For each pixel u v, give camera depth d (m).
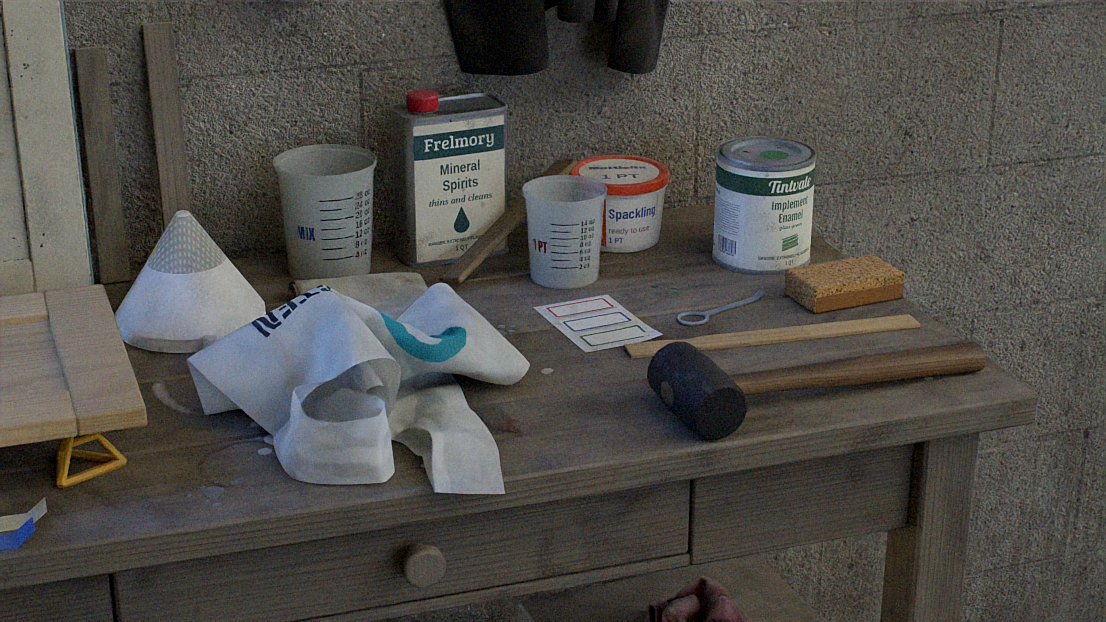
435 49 2.026
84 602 1.506
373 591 1.590
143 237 1.997
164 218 1.942
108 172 1.918
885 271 1.899
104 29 1.899
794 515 1.712
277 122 1.998
